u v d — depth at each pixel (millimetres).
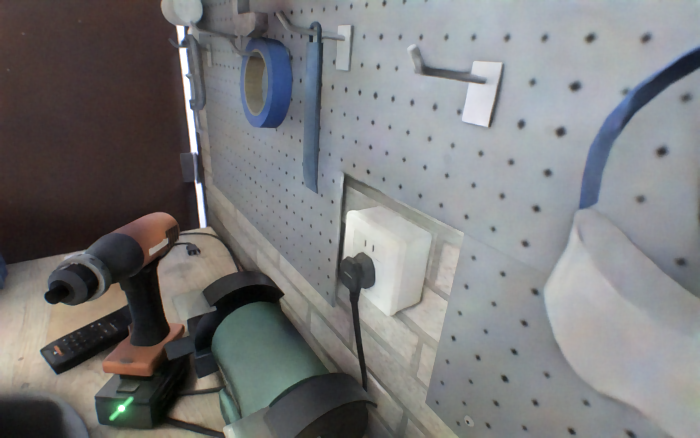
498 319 280
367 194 433
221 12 644
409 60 304
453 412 343
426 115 300
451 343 328
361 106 369
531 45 221
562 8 204
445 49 273
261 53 446
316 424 350
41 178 903
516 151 242
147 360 478
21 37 789
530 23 219
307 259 546
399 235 344
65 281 355
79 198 967
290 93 446
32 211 917
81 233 1001
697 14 161
